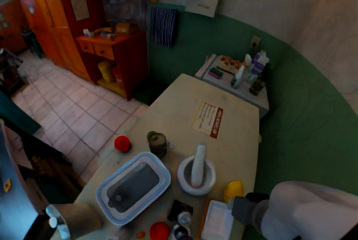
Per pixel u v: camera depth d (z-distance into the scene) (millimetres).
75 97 1492
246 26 775
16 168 222
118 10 1068
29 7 725
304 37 497
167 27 1012
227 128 501
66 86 1603
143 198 239
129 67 1290
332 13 246
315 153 280
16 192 173
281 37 689
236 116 555
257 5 612
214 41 1006
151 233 217
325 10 290
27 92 1357
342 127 201
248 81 797
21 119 775
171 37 1076
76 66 1461
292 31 608
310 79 408
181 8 876
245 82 803
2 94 497
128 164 279
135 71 1432
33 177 448
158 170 287
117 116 1425
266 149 609
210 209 267
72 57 1315
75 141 1112
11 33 1679
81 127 1233
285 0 481
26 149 559
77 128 1212
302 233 56
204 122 501
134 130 427
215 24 880
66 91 1535
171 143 421
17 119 728
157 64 1531
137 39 1157
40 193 344
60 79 1692
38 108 1230
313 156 284
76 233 130
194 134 458
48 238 241
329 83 286
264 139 678
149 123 456
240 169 395
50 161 652
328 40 294
